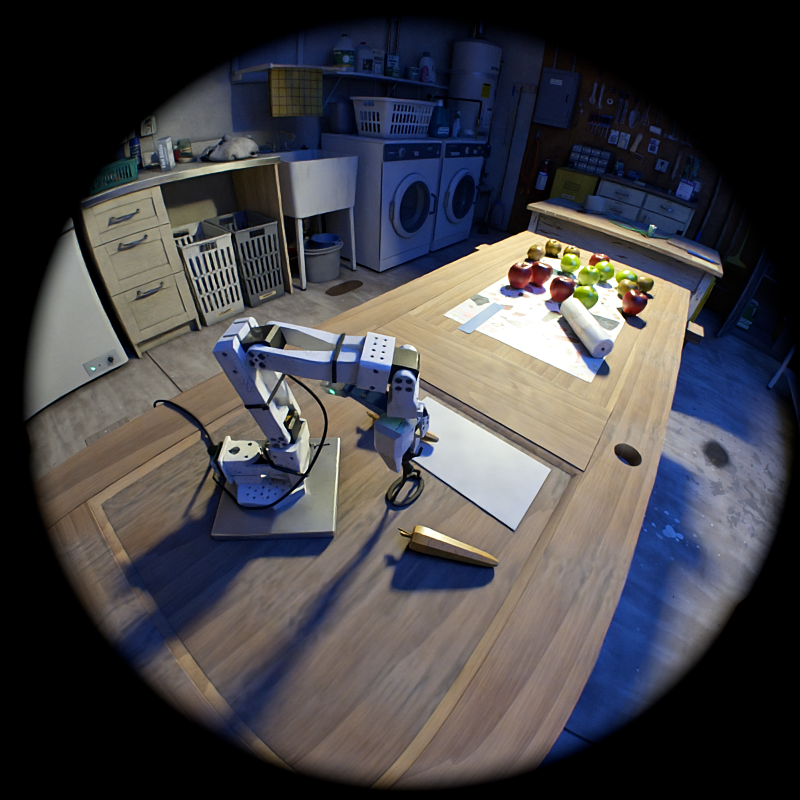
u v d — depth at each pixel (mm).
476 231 3902
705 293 1523
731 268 2683
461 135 3200
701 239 2791
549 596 401
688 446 1627
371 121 2168
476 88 2888
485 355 767
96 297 1434
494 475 540
